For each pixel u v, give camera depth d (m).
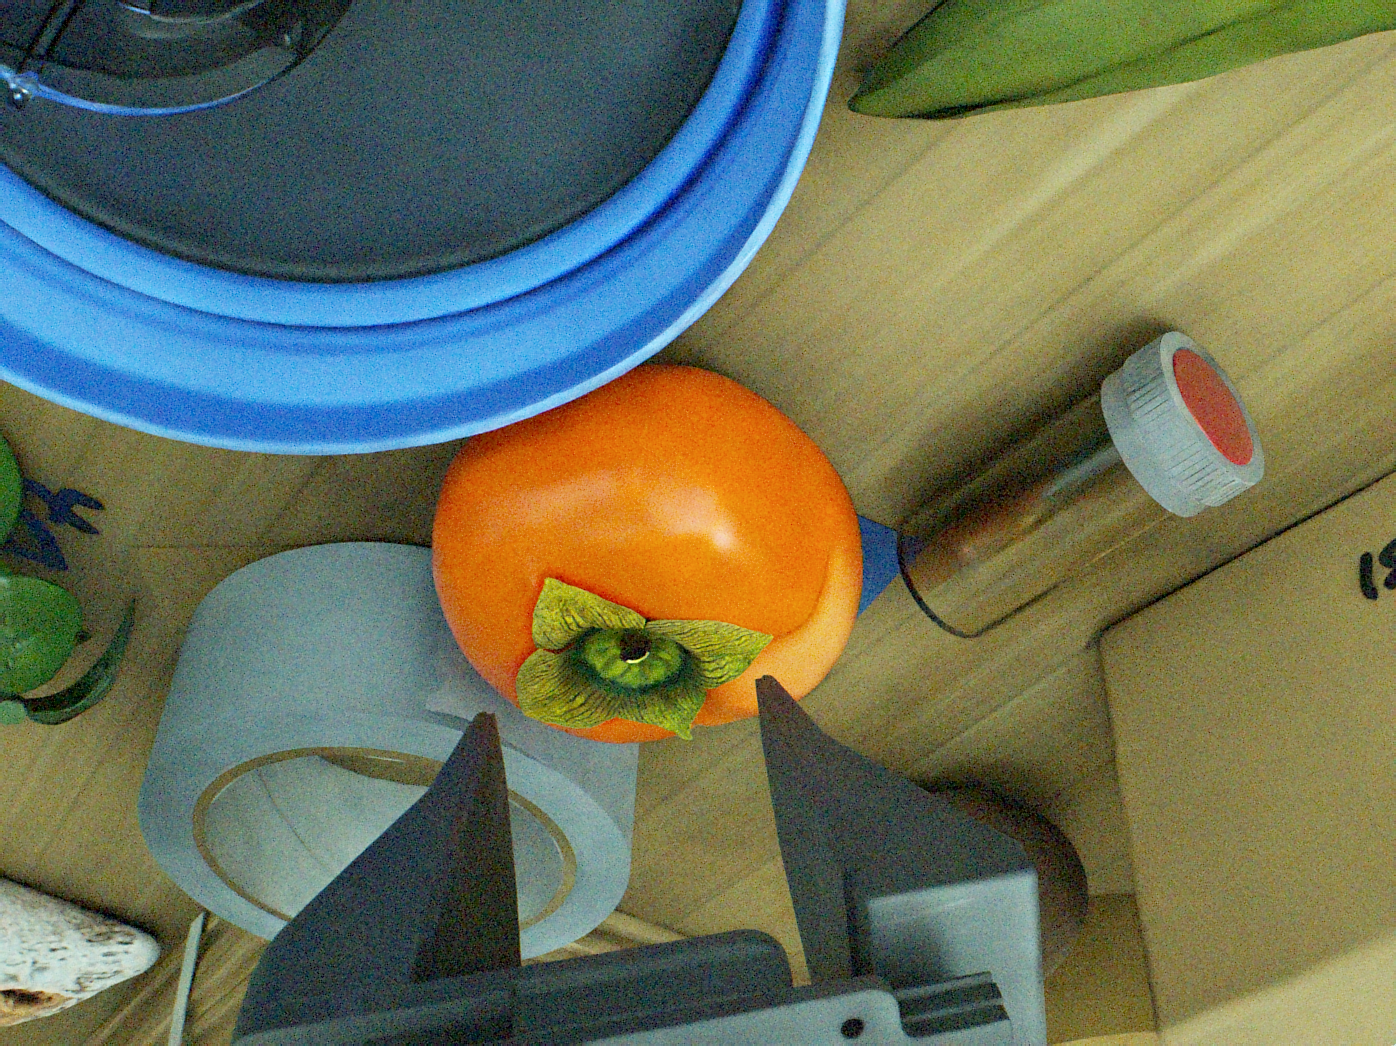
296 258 0.232
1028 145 0.252
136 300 0.219
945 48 0.212
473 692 0.275
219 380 0.226
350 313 0.234
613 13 0.212
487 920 0.183
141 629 0.292
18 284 0.202
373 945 0.148
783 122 0.218
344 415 0.233
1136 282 0.281
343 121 0.213
